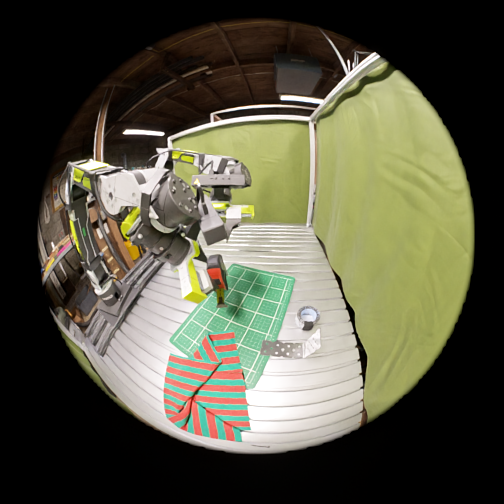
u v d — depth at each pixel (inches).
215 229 6.55
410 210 4.70
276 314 12.54
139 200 4.63
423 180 2.91
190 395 4.18
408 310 3.85
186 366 6.94
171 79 19.96
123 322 9.08
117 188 4.08
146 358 6.41
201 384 5.54
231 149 25.71
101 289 8.03
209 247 24.70
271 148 24.89
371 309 7.86
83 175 2.83
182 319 11.78
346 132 10.50
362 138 8.37
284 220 32.19
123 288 12.34
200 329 10.90
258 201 30.58
